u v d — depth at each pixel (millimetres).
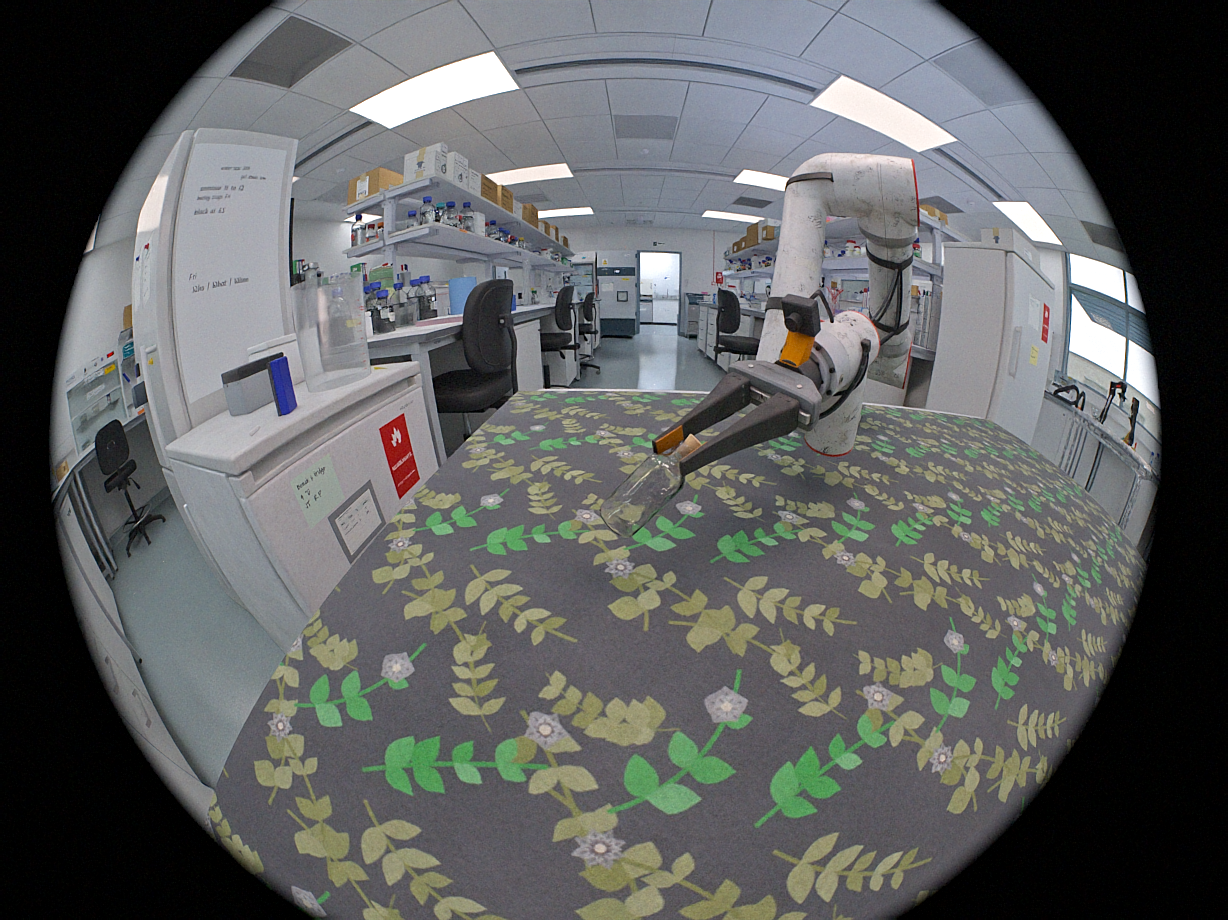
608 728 179
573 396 853
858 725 144
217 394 531
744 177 3247
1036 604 138
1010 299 593
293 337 676
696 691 202
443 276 6840
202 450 310
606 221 6523
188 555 885
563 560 337
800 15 433
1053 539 202
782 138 1996
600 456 550
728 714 181
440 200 1697
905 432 644
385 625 241
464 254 2376
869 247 406
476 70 1150
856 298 2832
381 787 109
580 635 254
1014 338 636
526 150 2673
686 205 4958
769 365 319
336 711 151
